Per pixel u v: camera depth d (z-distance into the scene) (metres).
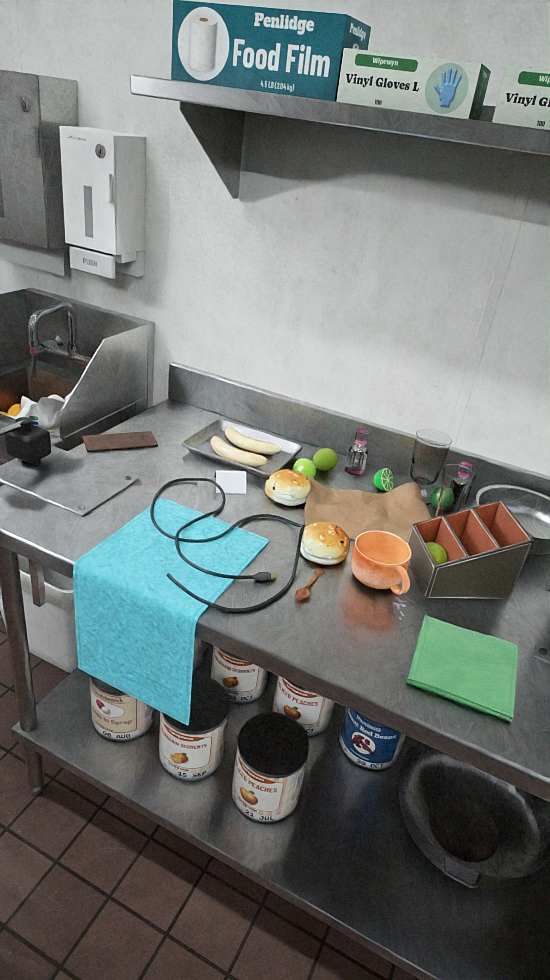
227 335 1.557
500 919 1.269
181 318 1.596
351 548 1.203
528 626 1.071
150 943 1.384
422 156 1.200
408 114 0.933
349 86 1.019
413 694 0.911
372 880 1.304
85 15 1.373
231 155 1.316
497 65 1.090
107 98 1.432
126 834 1.580
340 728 1.619
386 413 1.458
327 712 1.567
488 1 1.058
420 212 1.244
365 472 1.471
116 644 1.099
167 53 1.330
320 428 1.525
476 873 1.216
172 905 1.454
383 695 0.903
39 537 1.116
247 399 1.583
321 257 1.370
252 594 1.055
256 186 1.367
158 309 1.615
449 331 1.316
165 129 1.403
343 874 1.307
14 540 1.114
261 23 1.050
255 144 1.329
